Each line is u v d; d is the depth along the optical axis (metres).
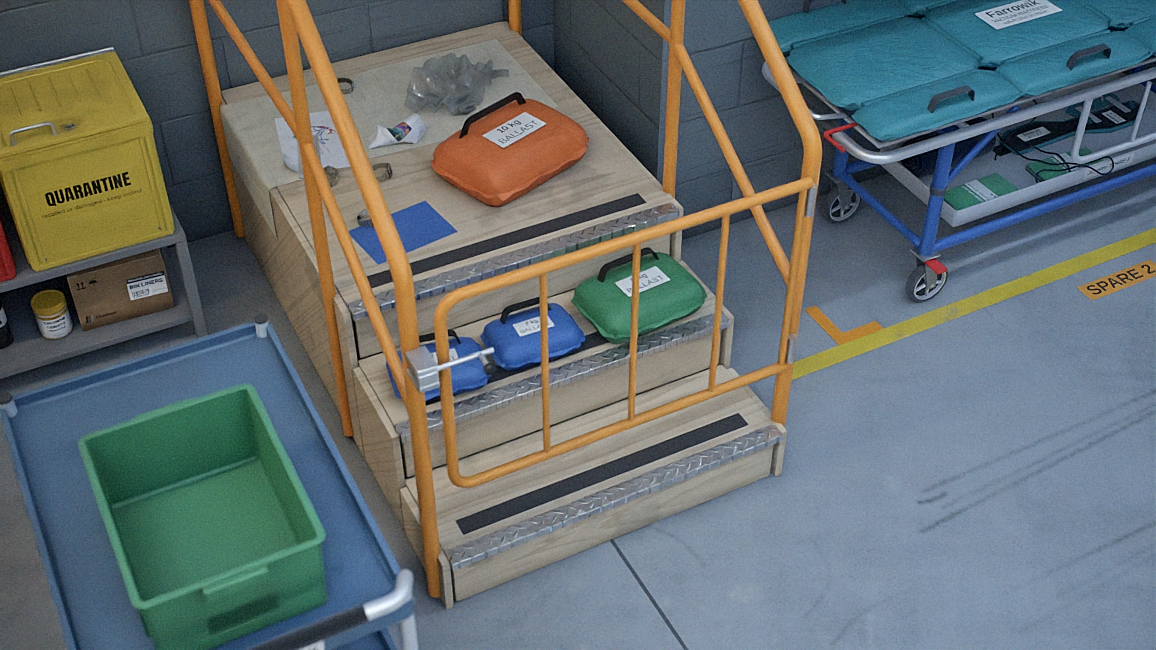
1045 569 3.514
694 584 3.471
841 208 4.526
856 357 4.095
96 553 2.387
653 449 3.578
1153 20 4.050
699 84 3.512
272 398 2.671
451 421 3.016
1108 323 4.216
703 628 3.372
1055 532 3.604
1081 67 3.857
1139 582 3.485
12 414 2.627
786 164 4.526
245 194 4.219
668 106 3.665
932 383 4.015
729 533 3.594
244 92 4.199
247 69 4.214
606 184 3.861
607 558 3.530
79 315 3.966
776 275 4.374
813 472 3.754
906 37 3.966
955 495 3.696
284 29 3.005
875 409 3.935
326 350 3.797
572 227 3.715
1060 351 4.121
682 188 4.367
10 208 3.627
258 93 4.196
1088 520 3.635
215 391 2.684
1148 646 3.342
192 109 4.207
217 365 2.738
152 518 2.439
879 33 3.978
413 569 3.500
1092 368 4.067
